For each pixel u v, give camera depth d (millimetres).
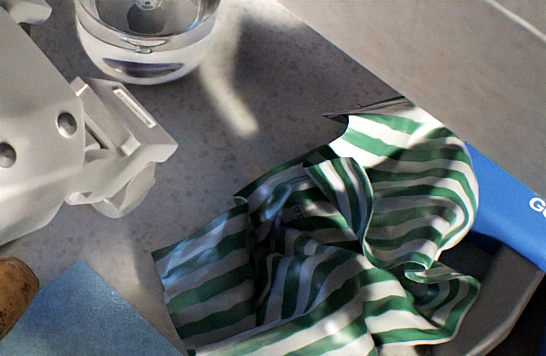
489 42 216
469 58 222
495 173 592
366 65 245
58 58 667
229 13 690
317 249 558
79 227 604
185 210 612
